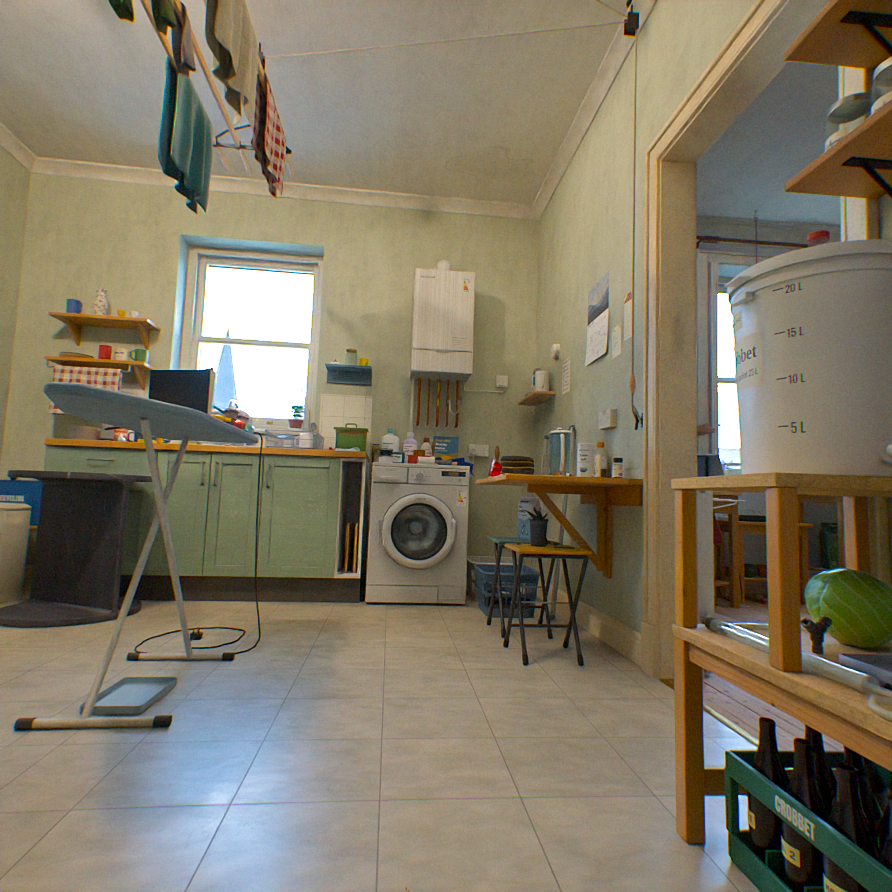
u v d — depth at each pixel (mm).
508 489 4101
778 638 864
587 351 3070
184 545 3271
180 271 4042
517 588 2335
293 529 3343
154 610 3010
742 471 1104
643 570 2239
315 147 3641
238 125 3457
